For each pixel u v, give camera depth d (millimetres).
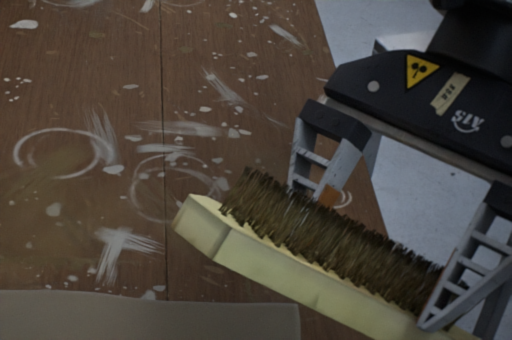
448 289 437
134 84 1081
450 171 2458
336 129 476
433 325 433
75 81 1080
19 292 801
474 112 439
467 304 433
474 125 437
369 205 926
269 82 1102
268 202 439
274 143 1002
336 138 489
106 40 1160
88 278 821
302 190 495
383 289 456
